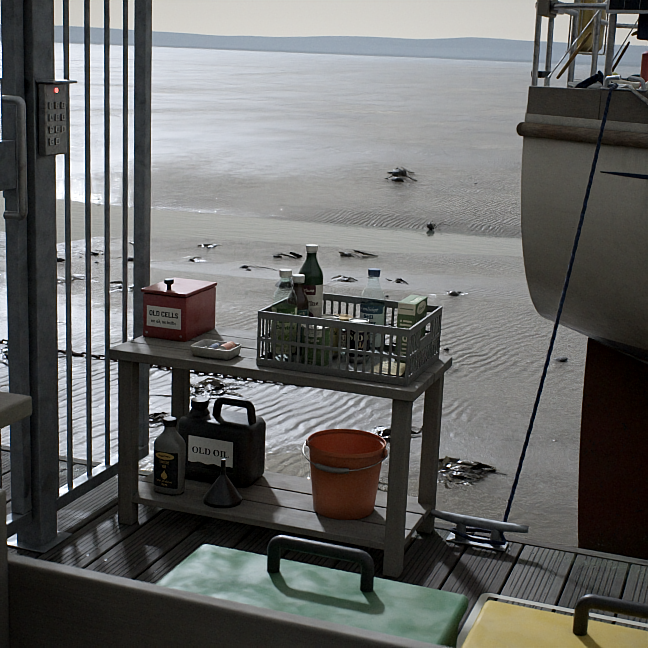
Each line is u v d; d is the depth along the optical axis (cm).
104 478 348.3
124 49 334.0
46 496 315.5
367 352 298.7
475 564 317.1
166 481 331.9
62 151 298.7
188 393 358.5
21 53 285.1
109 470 350.6
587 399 491.5
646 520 492.1
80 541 321.2
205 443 340.5
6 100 278.9
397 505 302.4
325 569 142.5
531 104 385.4
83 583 102.3
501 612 133.2
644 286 389.4
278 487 342.4
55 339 314.3
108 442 350.8
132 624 101.3
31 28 285.3
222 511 322.8
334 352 317.2
